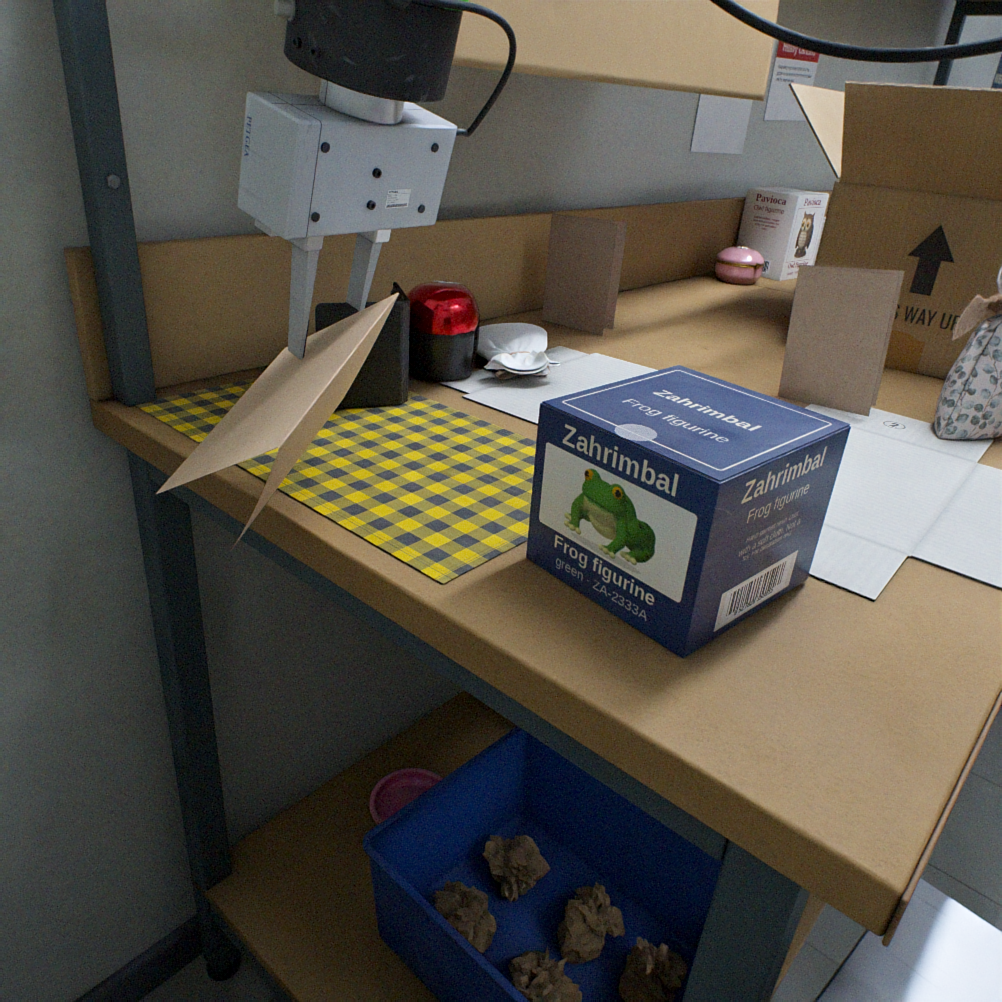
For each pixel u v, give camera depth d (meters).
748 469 0.430
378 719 1.331
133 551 0.874
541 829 1.171
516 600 0.509
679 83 0.834
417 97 0.469
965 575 0.576
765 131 1.633
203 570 0.954
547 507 0.522
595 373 0.940
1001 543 0.623
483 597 0.509
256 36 0.778
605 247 1.060
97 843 0.978
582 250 1.083
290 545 0.590
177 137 0.755
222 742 1.078
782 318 1.285
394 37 0.441
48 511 0.788
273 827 1.148
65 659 0.858
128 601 0.892
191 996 1.123
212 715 0.950
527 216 1.126
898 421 0.865
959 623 0.522
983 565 0.589
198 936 1.159
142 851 1.038
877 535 0.620
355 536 0.566
